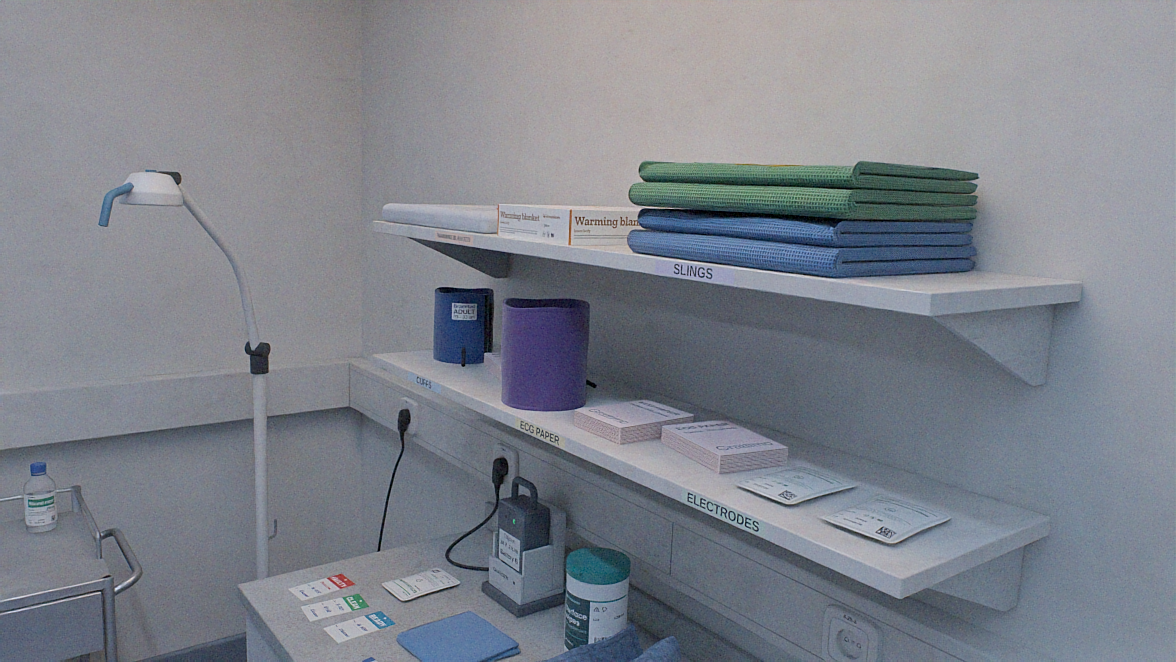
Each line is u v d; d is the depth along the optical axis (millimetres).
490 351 1749
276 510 2473
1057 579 994
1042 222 982
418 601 1634
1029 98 985
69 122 2032
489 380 1570
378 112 2361
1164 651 911
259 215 2323
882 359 1159
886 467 1151
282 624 1531
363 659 1430
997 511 1002
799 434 1278
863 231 895
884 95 1132
